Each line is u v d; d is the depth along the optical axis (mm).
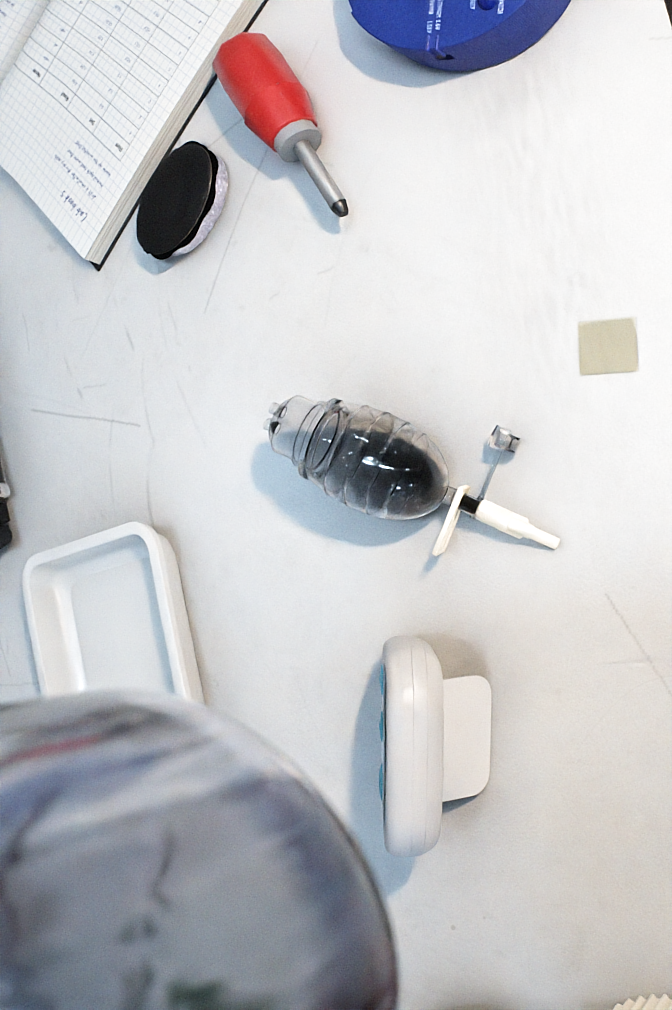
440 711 326
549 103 357
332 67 414
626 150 340
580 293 351
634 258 339
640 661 338
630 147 339
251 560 436
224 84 413
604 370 346
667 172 332
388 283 397
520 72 363
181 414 460
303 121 398
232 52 408
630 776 338
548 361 359
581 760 349
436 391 385
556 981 350
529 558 362
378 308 400
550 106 357
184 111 457
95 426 493
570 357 354
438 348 384
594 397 349
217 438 447
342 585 409
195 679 443
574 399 353
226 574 444
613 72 342
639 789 336
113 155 475
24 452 526
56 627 496
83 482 498
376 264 401
